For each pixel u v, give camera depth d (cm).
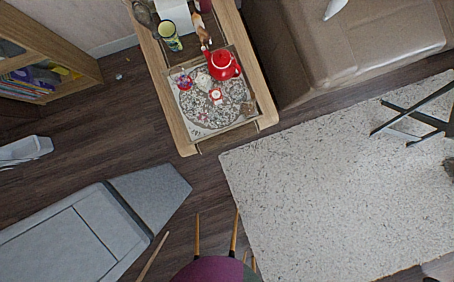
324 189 112.4
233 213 114.3
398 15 75.3
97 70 116.5
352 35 75.0
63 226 41.7
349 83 79.5
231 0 74.5
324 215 111.8
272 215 111.9
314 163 113.7
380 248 110.1
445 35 80.1
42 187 115.8
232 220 114.1
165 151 116.5
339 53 58.3
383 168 112.7
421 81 116.4
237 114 70.8
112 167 116.2
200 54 73.3
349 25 75.3
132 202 58.2
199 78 63.5
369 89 117.8
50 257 37.6
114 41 110.7
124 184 61.6
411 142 111.6
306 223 111.4
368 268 109.8
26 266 35.0
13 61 81.2
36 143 107.0
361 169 113.1
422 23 75.6
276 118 72.7
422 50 76.5
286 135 114.4
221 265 58.5
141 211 58.5
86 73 104.4
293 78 79.6
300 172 112.6
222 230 113.8
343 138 114.2
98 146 116.9
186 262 113.0
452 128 70.3
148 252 113.4
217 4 74.5
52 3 78.6
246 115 67.5
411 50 75.9
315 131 114.2
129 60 119.6
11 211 115.2
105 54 118.5
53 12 82.4
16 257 34.9
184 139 71.8
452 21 77.7
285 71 84.6
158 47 73.7
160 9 58.9
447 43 80.6
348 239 110.9
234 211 114.4
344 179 112.7
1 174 116.4
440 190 112.2
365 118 114.8
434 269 111.9
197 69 71.8
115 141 117.0
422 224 111.5
